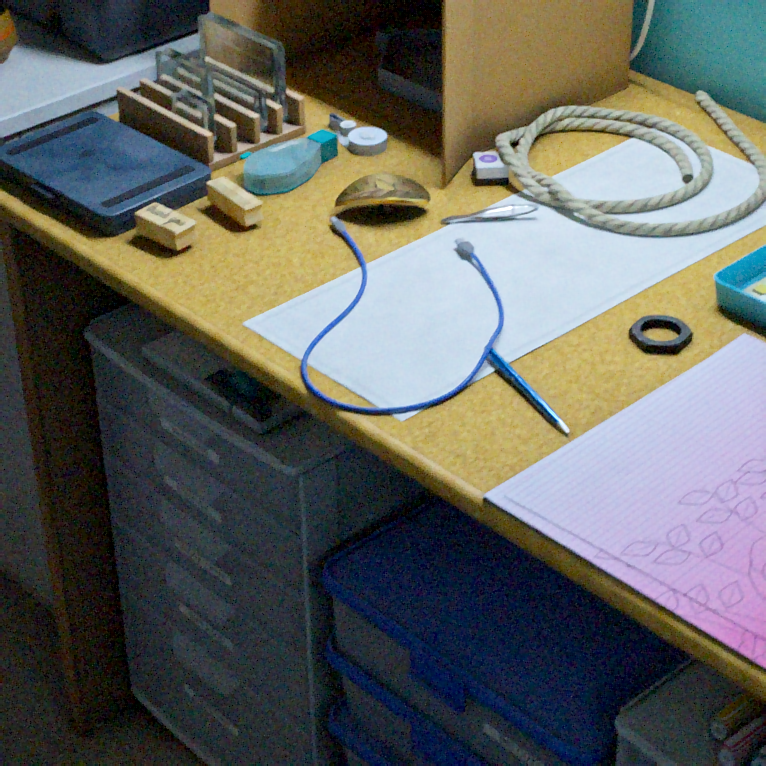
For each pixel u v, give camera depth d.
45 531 2.139
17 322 1.982
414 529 1.873
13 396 2.238
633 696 1.674
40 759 2.273
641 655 1.718
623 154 1.887
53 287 1.985
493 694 1.674
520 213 1.781
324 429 1.850
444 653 1.724
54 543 2.137
